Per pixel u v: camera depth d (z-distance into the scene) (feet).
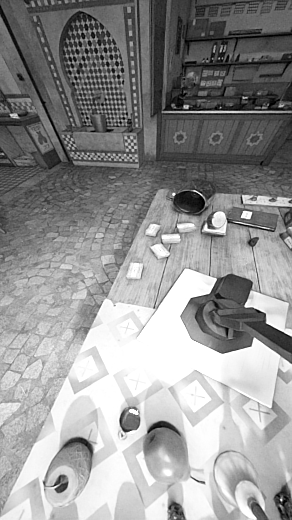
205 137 9.001
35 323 4.047
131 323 1.678
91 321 4.041
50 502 0.883
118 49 6.811
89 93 8.265
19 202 7.824
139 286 1.962
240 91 11.365
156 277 2.039
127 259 2.243
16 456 2.660
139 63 6.876
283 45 9.432
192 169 9.739
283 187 8.050
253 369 1.372
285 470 1.049
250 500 0.865
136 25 6.040
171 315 1.688
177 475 0.919
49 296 4.521
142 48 6.694
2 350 3.676
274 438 1.139
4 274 5.056
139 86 7.487
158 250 2.220
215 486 1.017
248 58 9.802
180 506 0.969
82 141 9.175
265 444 1.122
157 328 1.608
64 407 1.274
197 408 1.249
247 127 8.280
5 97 8.387
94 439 1.160
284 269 2.063
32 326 4.001
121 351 1.515
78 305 4.330
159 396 1.301
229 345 1.470
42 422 2.909
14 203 7.781
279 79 10.572
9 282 4.865
